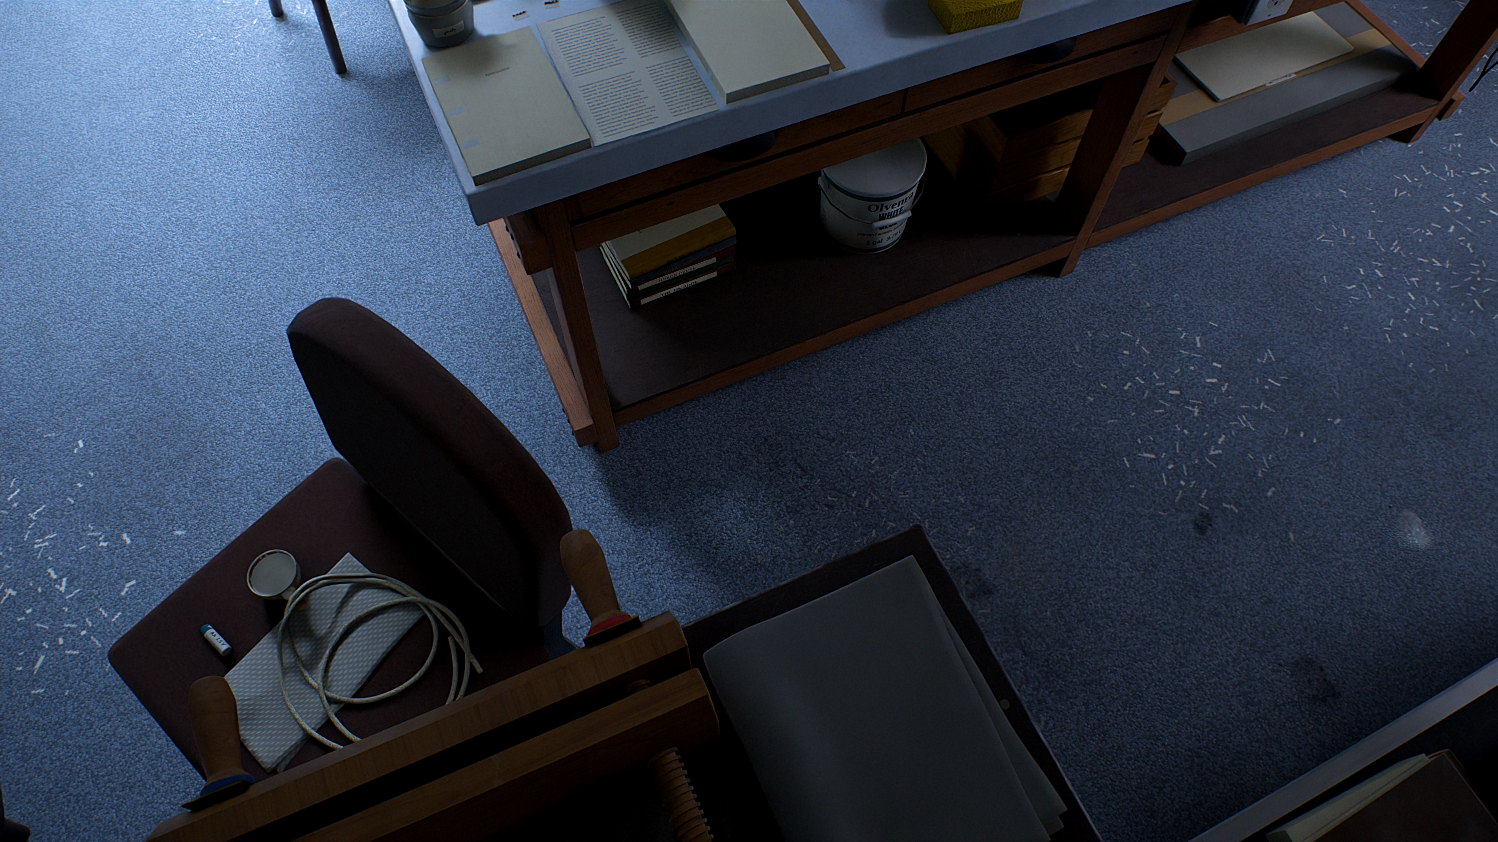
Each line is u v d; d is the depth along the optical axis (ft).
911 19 4.176
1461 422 6.326
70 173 7.299
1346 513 5.994
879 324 6.307
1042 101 7.034
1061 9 4.230
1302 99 6.967
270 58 7.926
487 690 2.714
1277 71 7.061
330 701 3.952
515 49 3.984
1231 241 7.057
